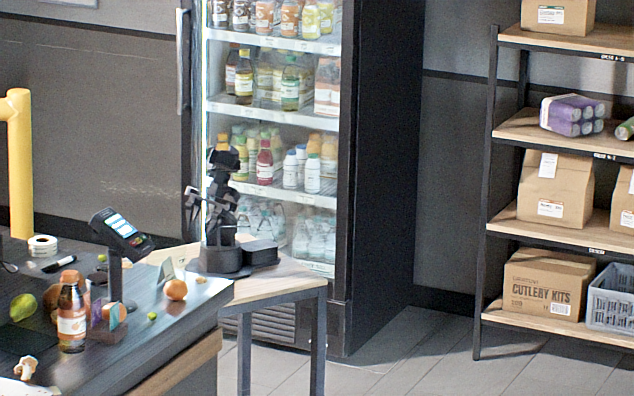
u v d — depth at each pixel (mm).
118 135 7372
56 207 7630
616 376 6368
